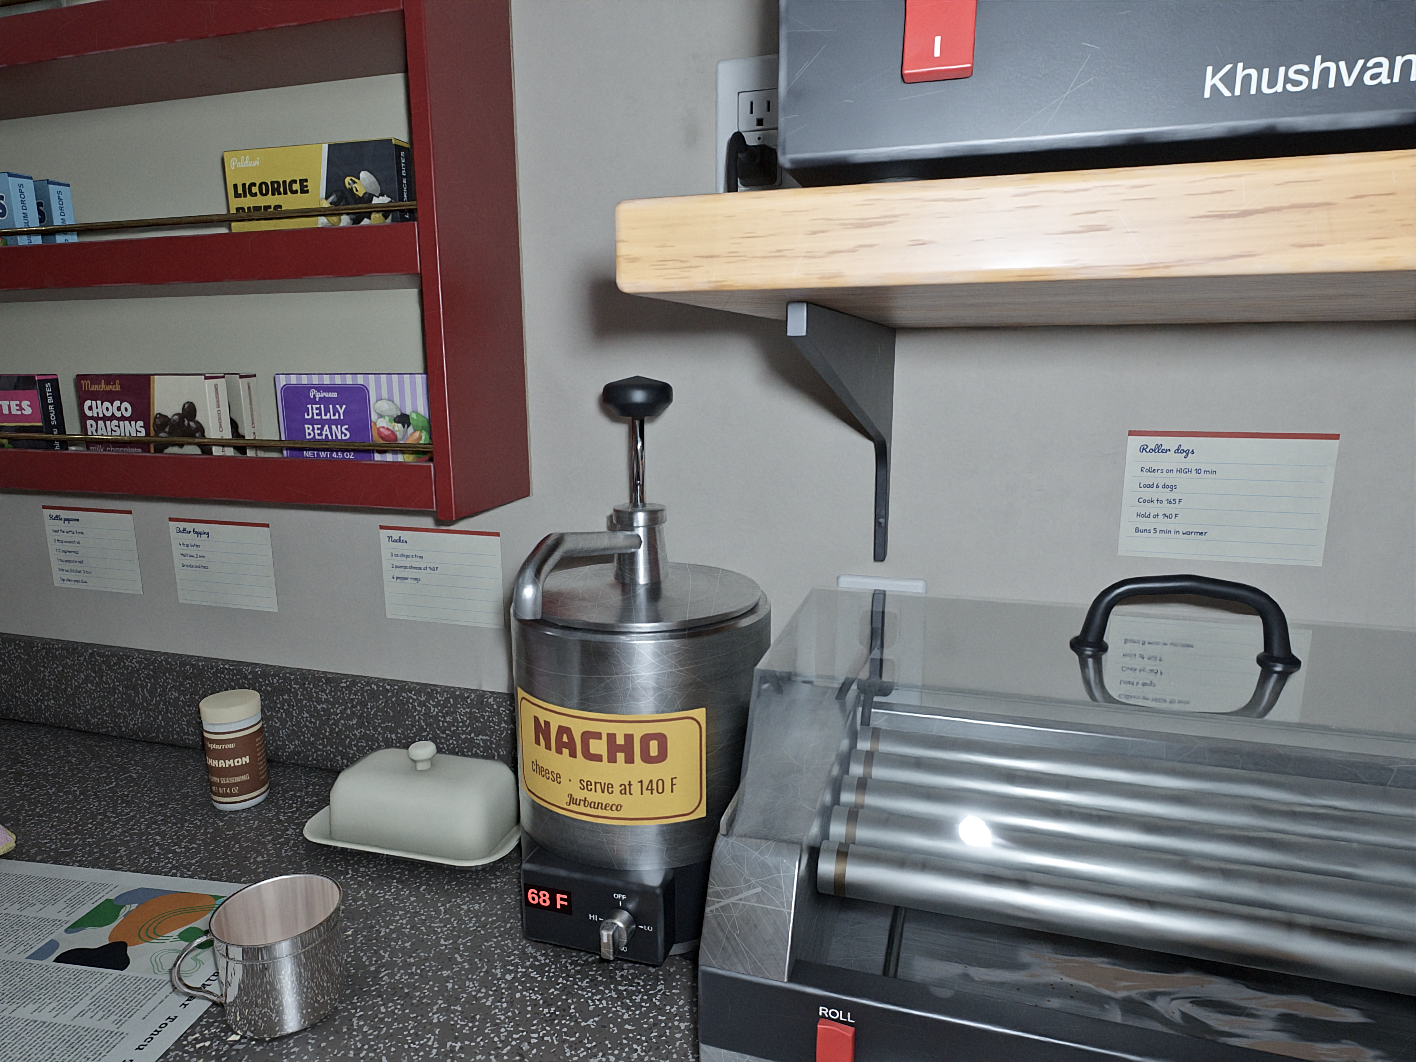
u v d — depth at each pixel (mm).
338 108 751
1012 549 664
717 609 575
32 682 991
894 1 267
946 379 655
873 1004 414
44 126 848
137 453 740
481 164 666
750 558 728
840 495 695
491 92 673
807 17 275
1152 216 227
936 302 334
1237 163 220
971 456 660
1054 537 653
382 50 672
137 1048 529
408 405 726
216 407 746
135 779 871
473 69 649
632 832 569
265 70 716
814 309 335
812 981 427
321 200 673
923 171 293
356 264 641
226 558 896
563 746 570
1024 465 650
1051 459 644
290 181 677
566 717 564
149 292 781
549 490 772
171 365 858
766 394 698
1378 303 361
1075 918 431
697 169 680
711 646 558
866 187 247
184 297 837
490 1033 540
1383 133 246
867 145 277
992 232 239
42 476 777
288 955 527
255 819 794
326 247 646
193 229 819
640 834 569
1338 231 216
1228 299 327
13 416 812
